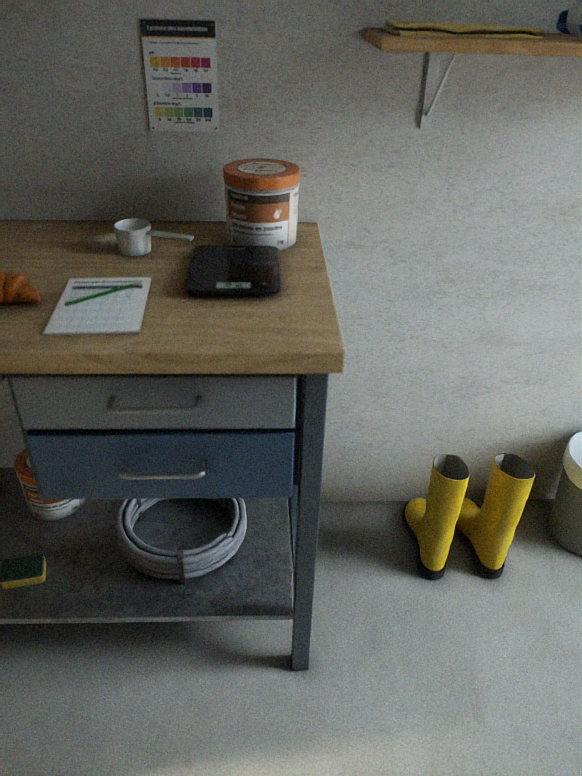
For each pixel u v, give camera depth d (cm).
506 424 182.5
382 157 138.5
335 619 161.0
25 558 146.9
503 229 149.1
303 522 120.7
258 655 151.9
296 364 97.0
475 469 191.9
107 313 103.9
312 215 145.3
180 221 143.7
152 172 138.3
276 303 109.6
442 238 149.7
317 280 118.2
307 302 110.3
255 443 108.3
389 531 187.0
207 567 146.5
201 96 129.7
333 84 129.8
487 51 107.8
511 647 155.4
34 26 121.6
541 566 177.2
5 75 126.2
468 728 138.3
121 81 127.8
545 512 195.3
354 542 183.0
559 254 153.2
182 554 142.5
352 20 123.4
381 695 144.2
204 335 99.4
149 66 126.2
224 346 96.7
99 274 118.0
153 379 100.1
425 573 171.5
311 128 134.5
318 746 134.2
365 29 122.6
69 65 125.7
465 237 149.8
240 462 110.5
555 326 164.7
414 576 173.2
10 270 118.5
